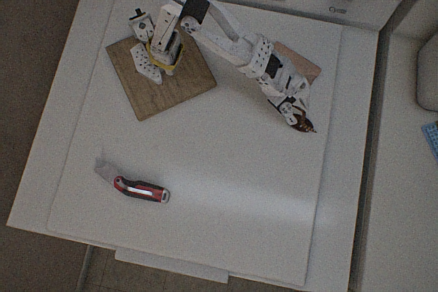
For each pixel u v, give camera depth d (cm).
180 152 58.0
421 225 57.8
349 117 61.7
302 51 62.1
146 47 51.5
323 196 58.7
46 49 82.0
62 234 57.0
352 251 62.2
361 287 56.0
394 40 64.9
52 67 86.3
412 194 58.9
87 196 56.3
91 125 58.8
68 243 118.7
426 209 58.4
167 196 54.8
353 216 58.1
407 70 63.7
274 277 54.1
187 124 59.0
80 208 55.9
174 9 34.2
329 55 62.0
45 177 58.9
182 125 59.0
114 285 140.7
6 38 67.6
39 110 84.4
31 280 97.7
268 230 55.5
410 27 62.2
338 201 58.6
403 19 61.2
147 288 140.6
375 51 64.4
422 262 56.6
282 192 56.8
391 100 62.4
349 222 57.8
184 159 57.8
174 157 57.8
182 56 59.8
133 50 58.4
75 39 64.3
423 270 56.3
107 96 59.9
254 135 58.8
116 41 62.1
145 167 57.4
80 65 63.2
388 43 65.3
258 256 54.7
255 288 141.0
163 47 44.5
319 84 60.8
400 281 56.0
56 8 82.7
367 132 66.7
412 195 58.9
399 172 59.7
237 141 58.5
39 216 57.5
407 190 59.1
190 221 55.7
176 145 58.3
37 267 99.7
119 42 60.3
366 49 64.5
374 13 61.0
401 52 64.4
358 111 61.9
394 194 58.9
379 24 63.0
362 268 57.0
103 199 56.3
